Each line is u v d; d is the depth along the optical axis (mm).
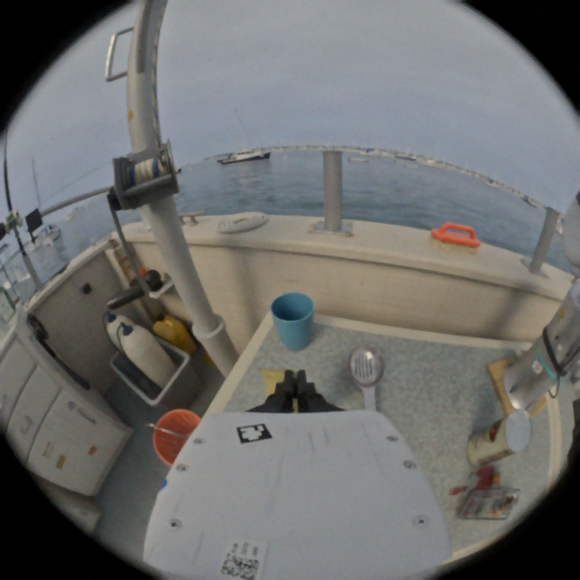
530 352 205
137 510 265
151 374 703
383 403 313
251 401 338
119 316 720
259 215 691
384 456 52
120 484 355
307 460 54
